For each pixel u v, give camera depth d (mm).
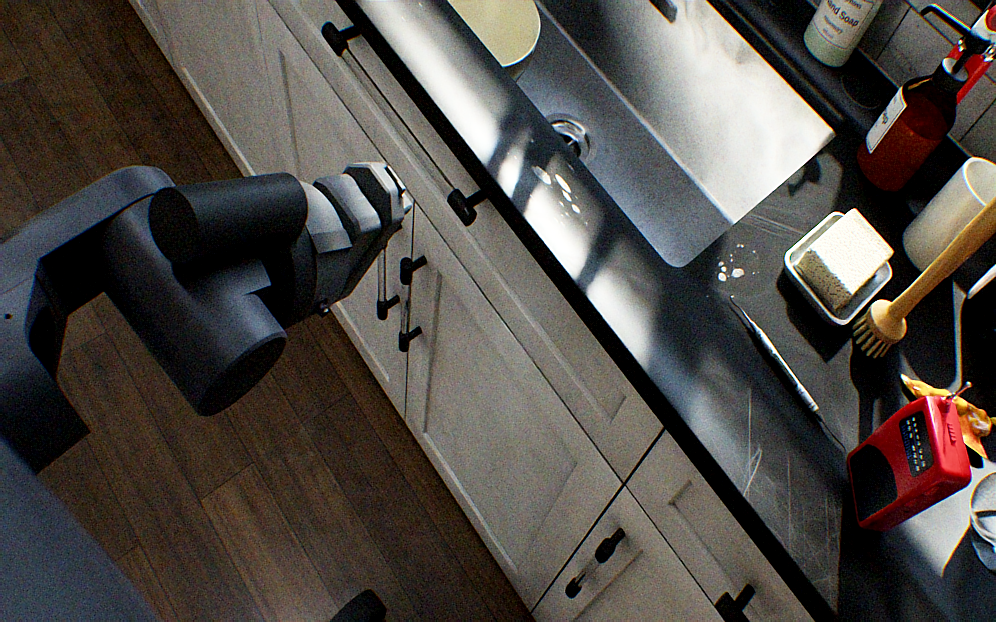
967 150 893
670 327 648
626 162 1110
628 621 968
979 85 850
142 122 1717
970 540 621
